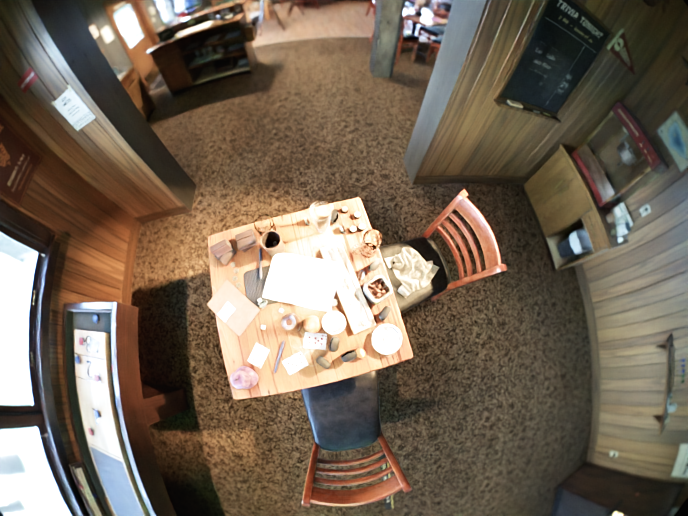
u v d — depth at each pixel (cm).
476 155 169.0
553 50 65.4
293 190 201.1
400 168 211.3
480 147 159.3
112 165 113.5
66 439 47.7
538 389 140.1
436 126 140.2
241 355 86.5
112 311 86.2
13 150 37.7
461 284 114.3
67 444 46.1
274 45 316.8
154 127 243.2
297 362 86.3
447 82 111.6
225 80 274.1
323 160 212.9
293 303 93.0
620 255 117.3
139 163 122.6
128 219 170.8
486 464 119.7
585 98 90.3
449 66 103.5
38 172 64.0
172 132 235.6
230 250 98.5
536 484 100.7
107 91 73.8
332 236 104.6
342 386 107.6
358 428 99.5
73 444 51.1
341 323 91.5
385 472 72.0
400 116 238.9
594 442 98.1
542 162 174.9
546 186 168.8
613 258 126.2
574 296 168.3
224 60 265.7
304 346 88.6
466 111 124.9
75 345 79.1
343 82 262.7
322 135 224.9
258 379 83.4
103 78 66.7
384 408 142.9
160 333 155.9
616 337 114.9
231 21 186.3
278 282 96.5
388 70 259.7
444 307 168.0
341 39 323.2
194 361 150.4
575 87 84.0
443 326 163.1
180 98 264.9
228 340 88.4
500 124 133.6
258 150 218.1
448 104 120.2
